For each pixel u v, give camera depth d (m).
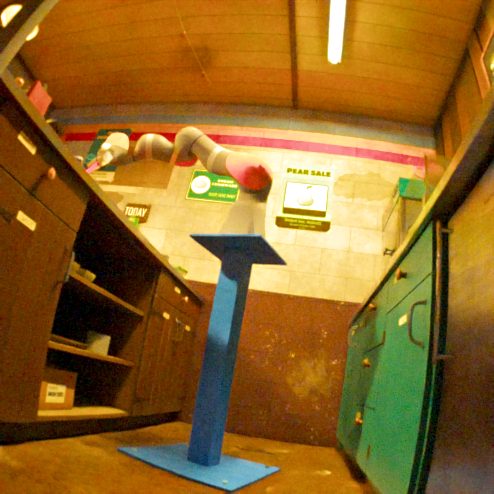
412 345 0.971
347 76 2.851
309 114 3.301
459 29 2.126
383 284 1.560
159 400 1.981
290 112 3.319
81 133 3.418
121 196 3.096
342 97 3.100
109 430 1.497
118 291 1.854
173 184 3.103
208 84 3.168
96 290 1.339
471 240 0.726
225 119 3.329
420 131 3.191
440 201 0.868
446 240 0.918
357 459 1.394
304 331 2.616
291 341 2.595
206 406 1.380
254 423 2.394
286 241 2.866
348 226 2.885
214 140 3.246
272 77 2.999
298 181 3.047
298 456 1.865
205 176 3.110
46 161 0.907
